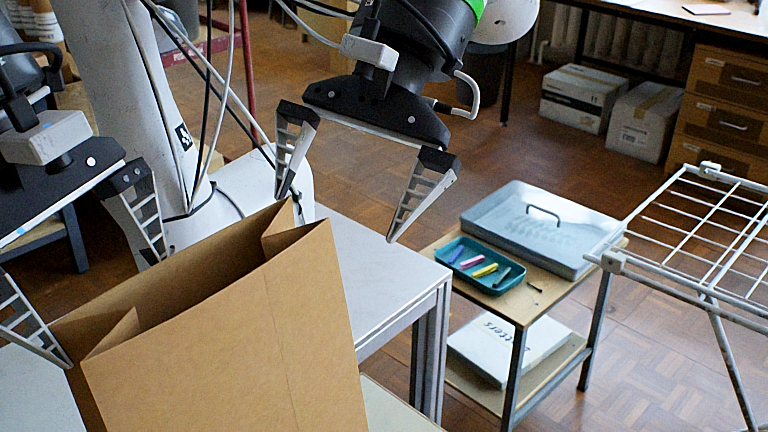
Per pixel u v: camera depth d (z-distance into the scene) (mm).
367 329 1112
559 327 1966
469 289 1610
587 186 3050
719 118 2794
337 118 616
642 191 3019
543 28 4289
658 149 3182
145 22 835
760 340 2240
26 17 2148
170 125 876
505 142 3399
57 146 381
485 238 1763
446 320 1297
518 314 1538
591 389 2057
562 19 4019
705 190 2990
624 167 3199
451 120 3603
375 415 987
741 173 2818
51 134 377
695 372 2118
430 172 3142
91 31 799
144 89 845
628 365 2140
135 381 440
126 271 2511
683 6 2798
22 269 2514
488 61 3585
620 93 3489
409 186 583
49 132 376
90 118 2278
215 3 5141
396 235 582
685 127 2904
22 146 374
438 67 612
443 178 572
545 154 3298
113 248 2628
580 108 3475
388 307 1158
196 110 3676
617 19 3794
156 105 859
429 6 576
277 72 4140
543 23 4275
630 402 2016
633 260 1261
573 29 3990
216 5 5253
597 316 1903
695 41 3699
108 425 439
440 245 1756
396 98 593
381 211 2864
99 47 808
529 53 4408
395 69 589
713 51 2720
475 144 3378
